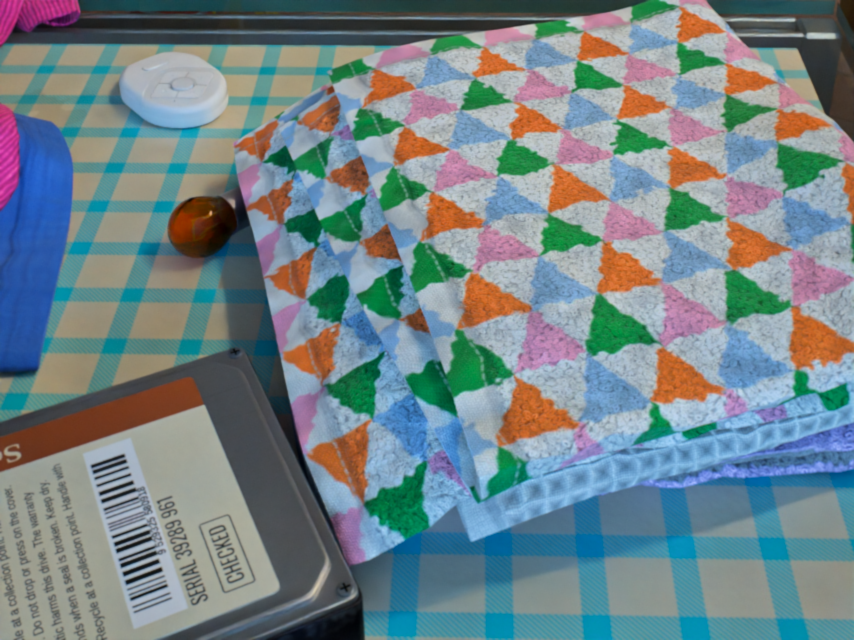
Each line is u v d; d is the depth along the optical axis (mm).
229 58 598
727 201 404
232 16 657
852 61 653
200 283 459
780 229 390
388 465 346
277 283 423
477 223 396
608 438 326
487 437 329
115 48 607
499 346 352
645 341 352
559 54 485
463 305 366
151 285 459
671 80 468
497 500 339
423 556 358
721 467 376
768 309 361
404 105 459
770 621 339
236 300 451
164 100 545
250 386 381
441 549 360
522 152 429
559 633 336
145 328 439
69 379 418
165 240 481
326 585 321
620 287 369
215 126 548
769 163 413
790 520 367
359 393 366
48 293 448
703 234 390
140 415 369
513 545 361
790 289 367
